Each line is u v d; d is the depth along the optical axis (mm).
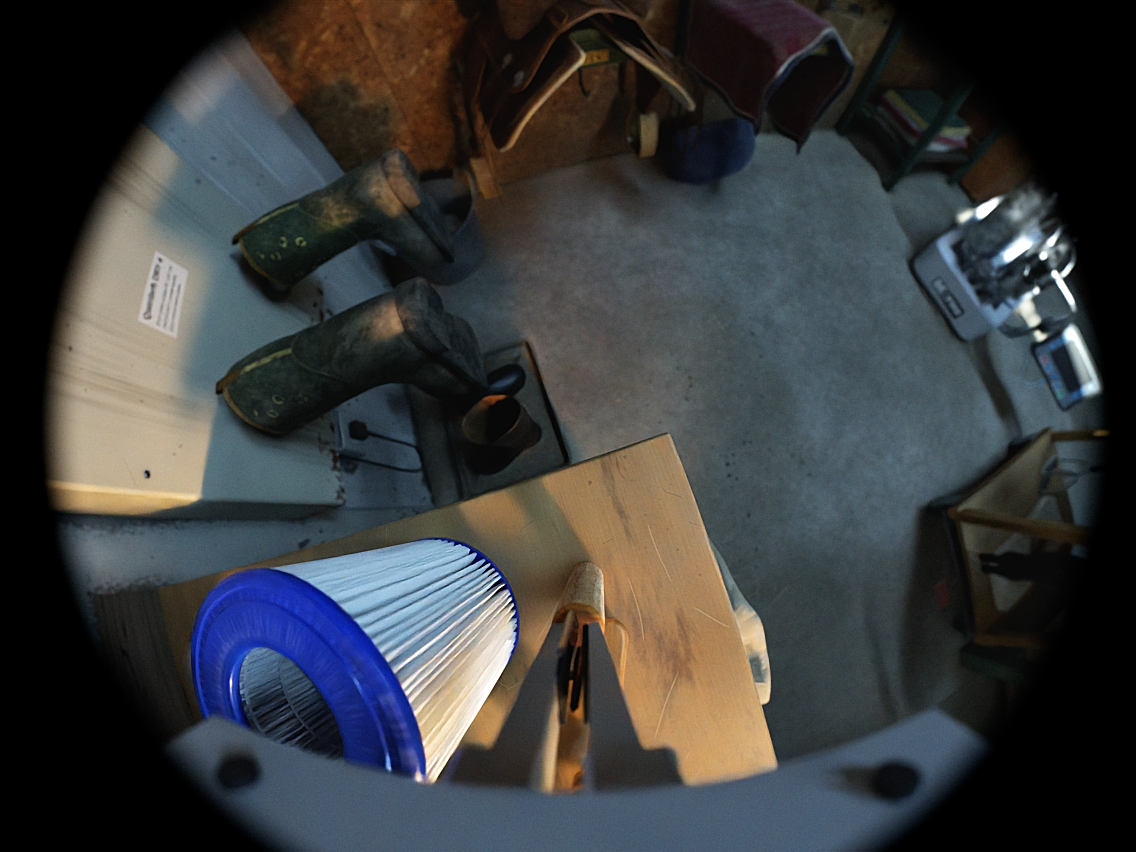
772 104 883
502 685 200
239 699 82
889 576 929
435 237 459
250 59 486
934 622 869
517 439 857
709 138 1094
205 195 317
